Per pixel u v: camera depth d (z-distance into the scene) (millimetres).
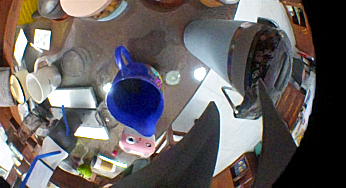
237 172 1097
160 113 215
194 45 199
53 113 362
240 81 81
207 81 910
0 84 431
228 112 997
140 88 302
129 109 275
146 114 255
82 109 342
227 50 98
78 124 333
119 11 210
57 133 227
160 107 222
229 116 1013
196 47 191
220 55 112
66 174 895
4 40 488
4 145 461
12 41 490
